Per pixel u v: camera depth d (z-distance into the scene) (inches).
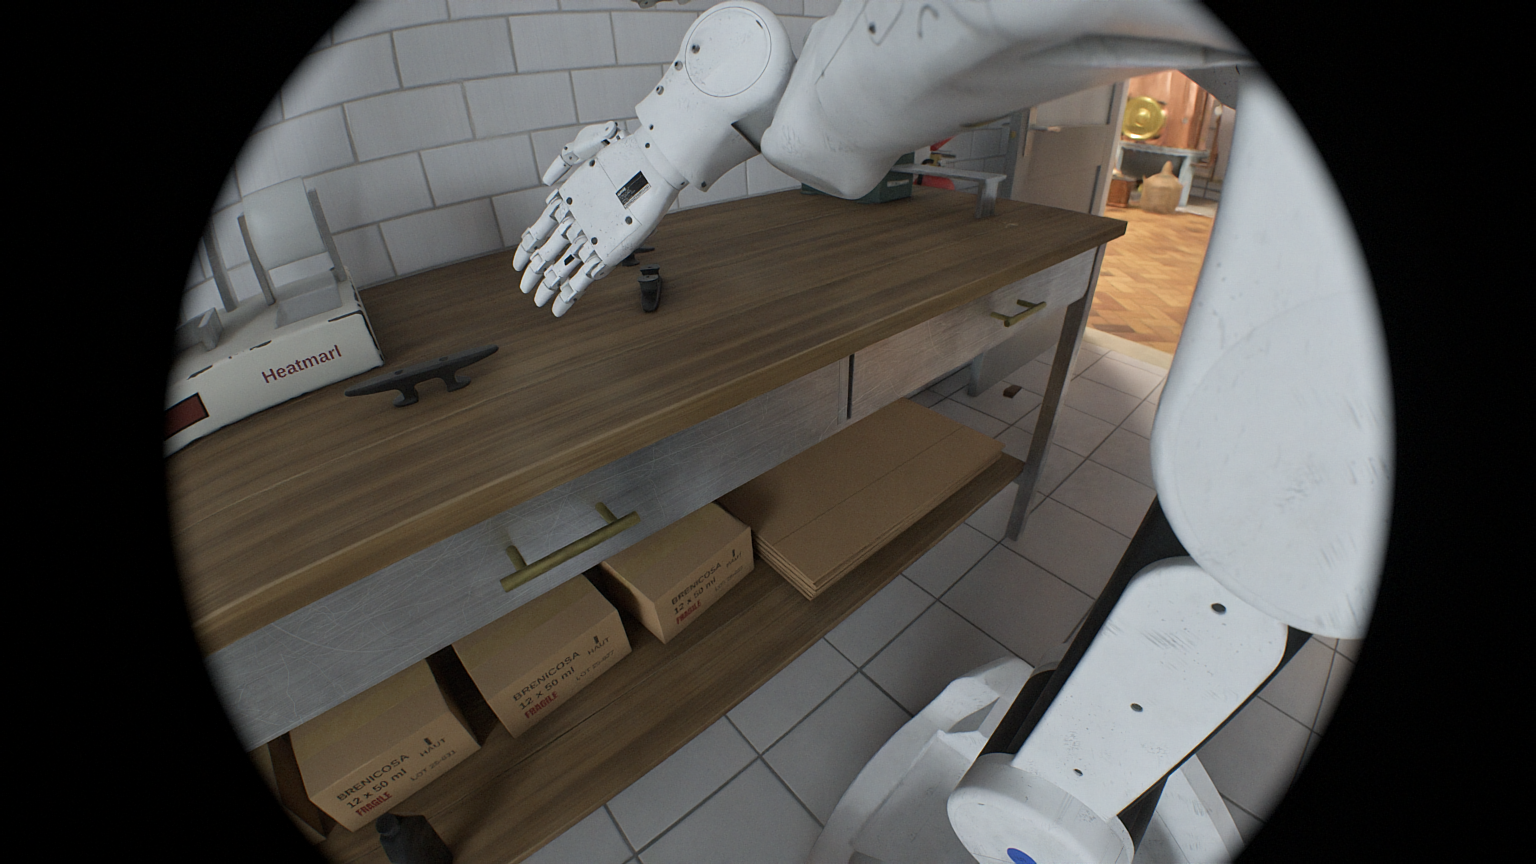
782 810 38.35
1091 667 12.30
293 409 19.61
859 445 55.89
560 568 19.51
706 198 48.28
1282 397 6.35
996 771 16.37
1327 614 6.80
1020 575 56.11
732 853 35.92
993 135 72.51
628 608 41.79
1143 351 99.47
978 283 28.41
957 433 57.04
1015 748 16.43
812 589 41.63
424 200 33.87
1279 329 6.06
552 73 35.49
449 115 32.53
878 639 50.57
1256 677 9.30
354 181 30.55
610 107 39.26
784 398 23.72
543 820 29.41
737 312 25.45
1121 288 129.45
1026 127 63.98
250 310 22.87
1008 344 86.59
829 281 28.70
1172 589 10.00
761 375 20.57
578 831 37.12
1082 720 13.23
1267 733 38.93
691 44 12.78
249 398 19.03
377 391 18.47
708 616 41.73
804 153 12.45
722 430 22.02
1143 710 11.68
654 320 24.99
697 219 43.13
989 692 30.42
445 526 14.72
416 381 19.13
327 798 25.62
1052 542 59.79
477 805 29.94
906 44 5.83
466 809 29.69
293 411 19.47
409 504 14.46
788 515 47.43
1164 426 7.74
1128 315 114.61
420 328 26.02
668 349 22.24
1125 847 14.11
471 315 27.04
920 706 44.81
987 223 39.03
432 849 25.40
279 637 13.47
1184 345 7.12
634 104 40.32
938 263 30.79
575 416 18.05
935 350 30.55
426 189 33.66
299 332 19.53
